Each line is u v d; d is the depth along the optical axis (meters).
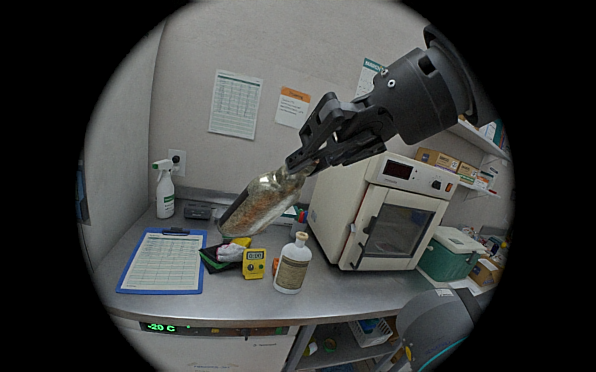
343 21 0.817
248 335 0.532
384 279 0.751
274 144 0.977
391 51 0.916
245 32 0.757
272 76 0.855
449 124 0.143
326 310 0.550
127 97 0.561
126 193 0.677
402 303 0.640
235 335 0.536
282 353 0.627
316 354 0.780
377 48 0.898
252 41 0.778
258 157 0.984
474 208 1.577
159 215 0.745
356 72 0.926
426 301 0.247
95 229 0.497
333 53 0.868
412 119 0.143
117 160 0.584
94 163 0.460
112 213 0.594
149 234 0.643
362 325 0.921
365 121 0.162
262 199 0.251
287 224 0.970
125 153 0.629
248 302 0.512
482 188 1.230
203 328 0.498
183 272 0.539
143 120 0.714
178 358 0.532
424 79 0.127
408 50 0.930
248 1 0.704
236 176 0.996
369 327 0.907
